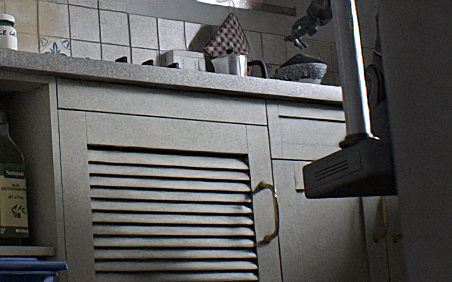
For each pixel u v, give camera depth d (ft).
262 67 11.323
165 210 8.836
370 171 8.219
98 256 8.394
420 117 2.105
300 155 9.753
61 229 8.275
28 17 10.939
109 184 8.621
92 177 8.581
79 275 8.250
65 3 11.219
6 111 8.535
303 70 10.003
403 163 2.132
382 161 8.266
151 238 8.722
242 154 9.449
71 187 8.420
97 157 8.631
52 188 8.362
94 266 8.340
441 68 2.082
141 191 8.789
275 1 12.836
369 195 9.158
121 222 8.635
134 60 11.487
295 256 9.418
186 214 8.973
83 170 8.517
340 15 8.716
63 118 8.547
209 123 9.298
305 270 9.472
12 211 8.250
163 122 9.046
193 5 12.152
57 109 8.547
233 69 11.149
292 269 9.362
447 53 2.076
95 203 8.521
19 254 8.078
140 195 8.748
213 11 12.284
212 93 9.447
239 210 9.236
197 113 9.257
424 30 2.127
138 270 8.600
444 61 2.079
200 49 11.998
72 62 8.605
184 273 8.802
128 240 8.590
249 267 9.134
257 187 9.393
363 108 8.508
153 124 8.987
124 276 8.485
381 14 2.231
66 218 8.324
